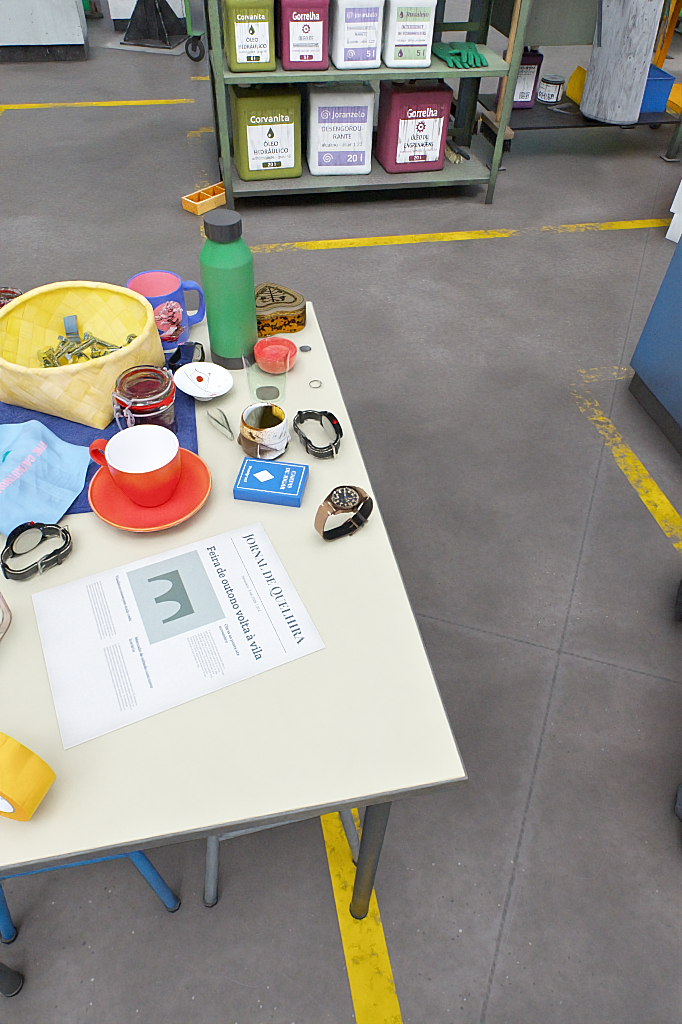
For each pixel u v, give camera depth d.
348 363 2.434
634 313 2.720
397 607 0.831
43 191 3.326
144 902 1.265
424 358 2.469
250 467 0.962
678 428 2.145
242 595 0.835
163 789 0.676
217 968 1.199
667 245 3.129
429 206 3.338
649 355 2.225
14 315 1.073
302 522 0.921
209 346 1.193
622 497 2.018
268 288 1.235
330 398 1.104
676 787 1.439
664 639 1.687
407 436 2.176
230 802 0.669
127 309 1.124
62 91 4.333
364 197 3.386
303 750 0.707
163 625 0.802
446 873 1.314
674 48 5.467
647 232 3.214
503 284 2.845
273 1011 1.160
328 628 0.808
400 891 1.290
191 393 1.069
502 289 2.817
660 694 1.585
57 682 0.749
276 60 2.956
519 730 1.515
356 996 1.177
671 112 4.399
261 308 1.189
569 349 2.535
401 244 3.060
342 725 0.727
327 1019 1.155
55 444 0.990
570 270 2.943
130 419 0.956
